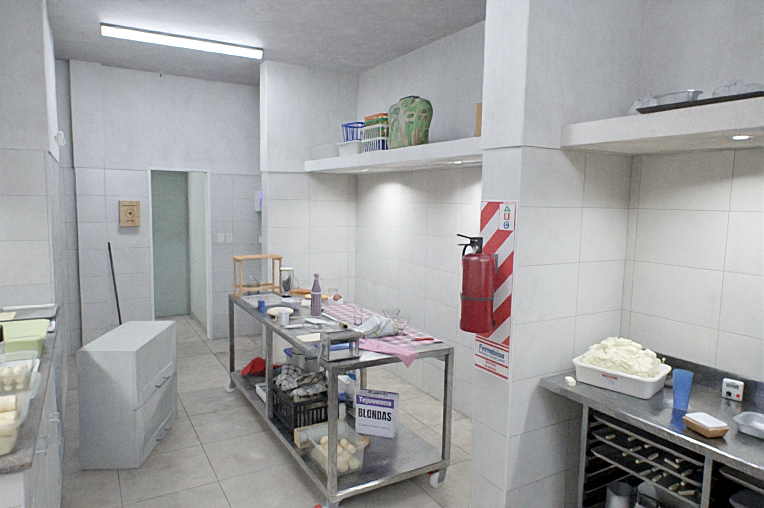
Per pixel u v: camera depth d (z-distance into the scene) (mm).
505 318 2463
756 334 2279
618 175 2716
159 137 5599
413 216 4619
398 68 4730
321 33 4090
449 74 4082
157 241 7023
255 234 6262
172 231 7108
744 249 2308
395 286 4932
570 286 2610
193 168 5810
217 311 6121
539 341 2533
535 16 2289
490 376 2576
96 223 5298
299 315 3673
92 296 5346
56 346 3311
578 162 2546
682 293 2555
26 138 3137
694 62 2457
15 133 3107
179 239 7166
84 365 3100
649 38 2646
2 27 3025
